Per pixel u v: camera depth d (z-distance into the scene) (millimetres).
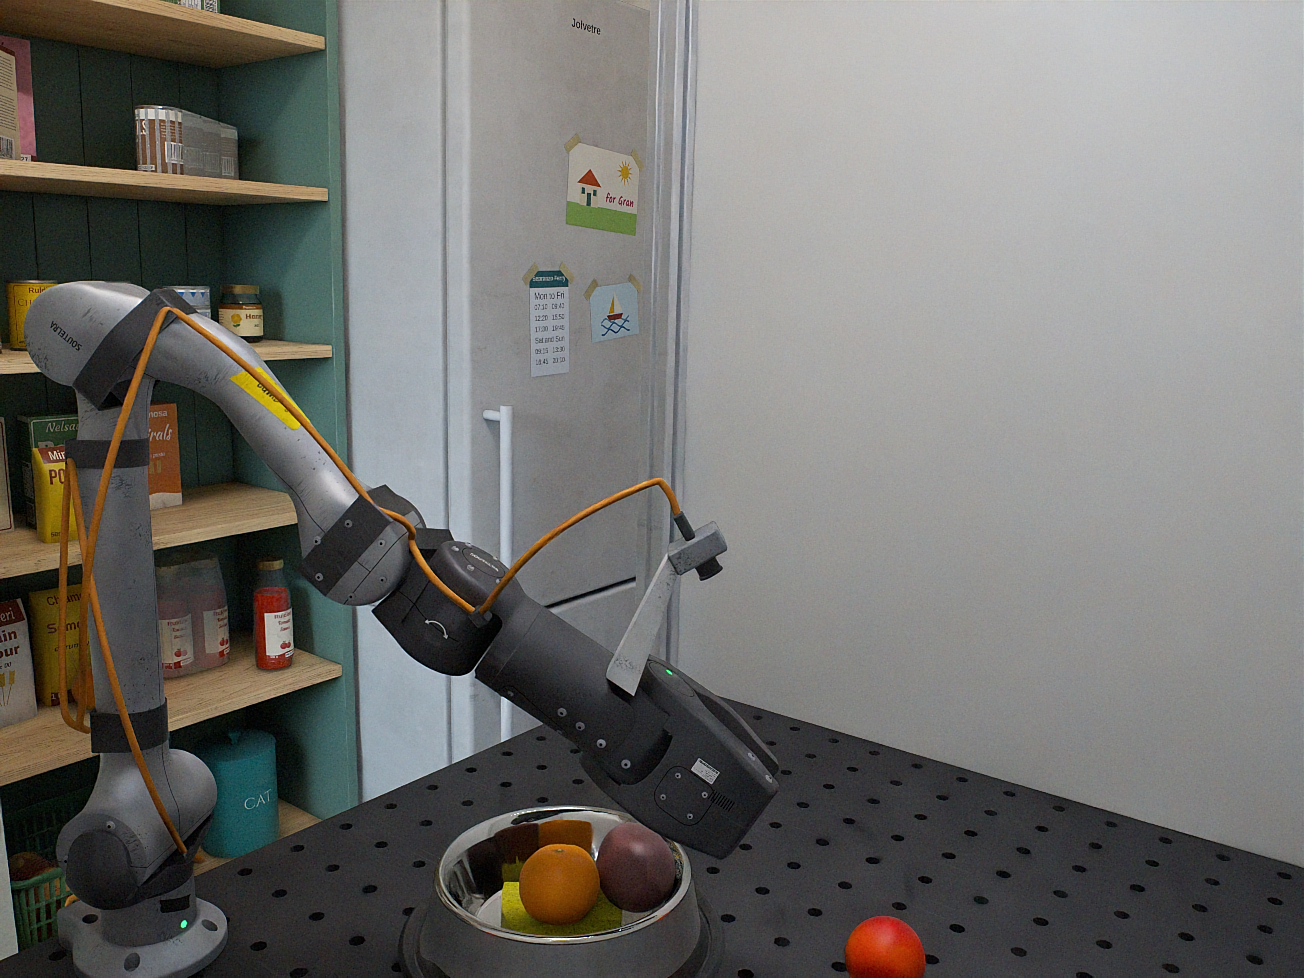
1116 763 1041
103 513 708
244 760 2033
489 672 704
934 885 914
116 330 666
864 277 1131
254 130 2036
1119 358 988
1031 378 1040
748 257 1212
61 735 1742
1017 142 1016
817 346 1175
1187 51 918
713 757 693
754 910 870
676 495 1302
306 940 811
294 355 1922
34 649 1866
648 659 746
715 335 1253
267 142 2017
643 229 2176
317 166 1940
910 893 901
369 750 2160
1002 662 1098
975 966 804
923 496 1125
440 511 1932
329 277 1963
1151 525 992
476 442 1883
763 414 1229
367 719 2149
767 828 1004
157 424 1936
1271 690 948
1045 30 986
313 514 689
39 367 677
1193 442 960
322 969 778
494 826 879
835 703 1224
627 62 2065
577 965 725
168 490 1972
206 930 791
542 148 1913
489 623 706
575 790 1068
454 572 692
